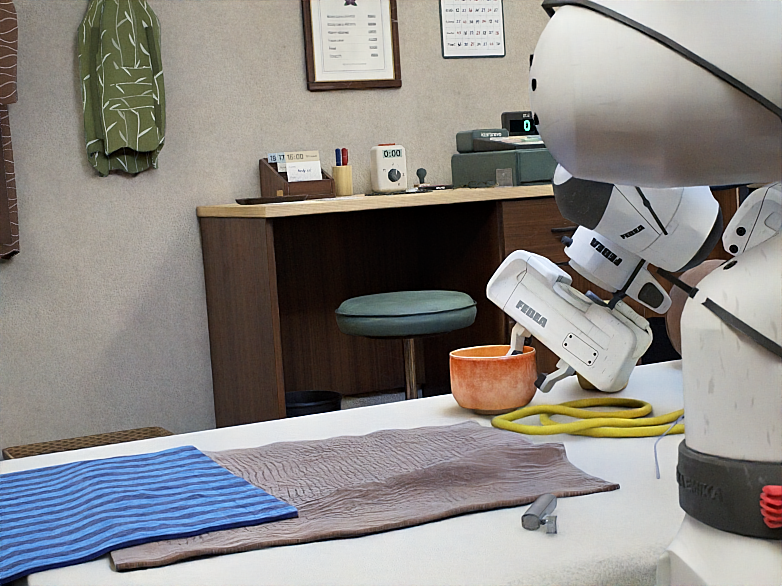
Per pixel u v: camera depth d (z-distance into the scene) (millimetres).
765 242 709
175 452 1385
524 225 3611
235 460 1362
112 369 3659
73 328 3605
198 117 3727
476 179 3838
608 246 1471
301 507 1143
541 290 1541
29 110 3521
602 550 998
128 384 3681
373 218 3951
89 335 3625
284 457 1372
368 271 3953
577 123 673
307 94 3868
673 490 1147
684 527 722
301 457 1357
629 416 1470
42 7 3521
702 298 700
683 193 1373
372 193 3604
